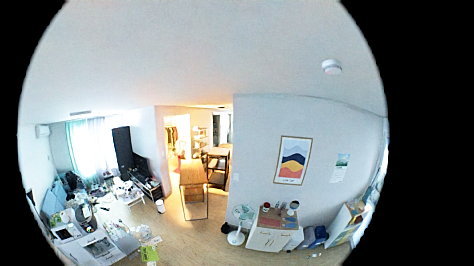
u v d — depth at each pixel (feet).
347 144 1.598
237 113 4.330
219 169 9.159
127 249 2.571
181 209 7.070
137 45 0.813
